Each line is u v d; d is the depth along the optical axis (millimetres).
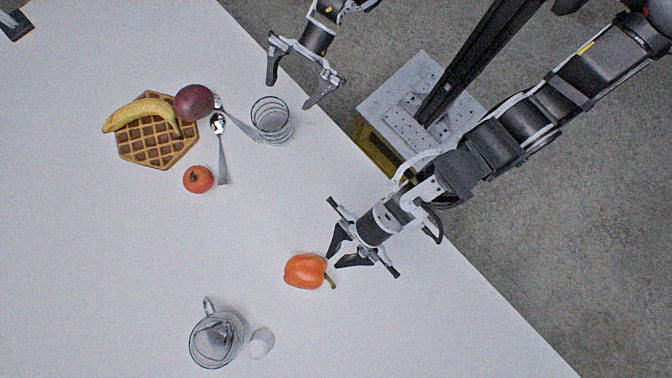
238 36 794
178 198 727
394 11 1677
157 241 711
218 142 750
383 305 697
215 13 803
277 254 711
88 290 692
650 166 1565
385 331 689
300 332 685
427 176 529
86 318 683
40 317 681
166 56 782
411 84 1106
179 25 796
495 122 498
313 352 679
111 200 724
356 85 1607
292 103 768
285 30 1649
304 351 679
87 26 791
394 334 688
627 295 1464
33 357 669
